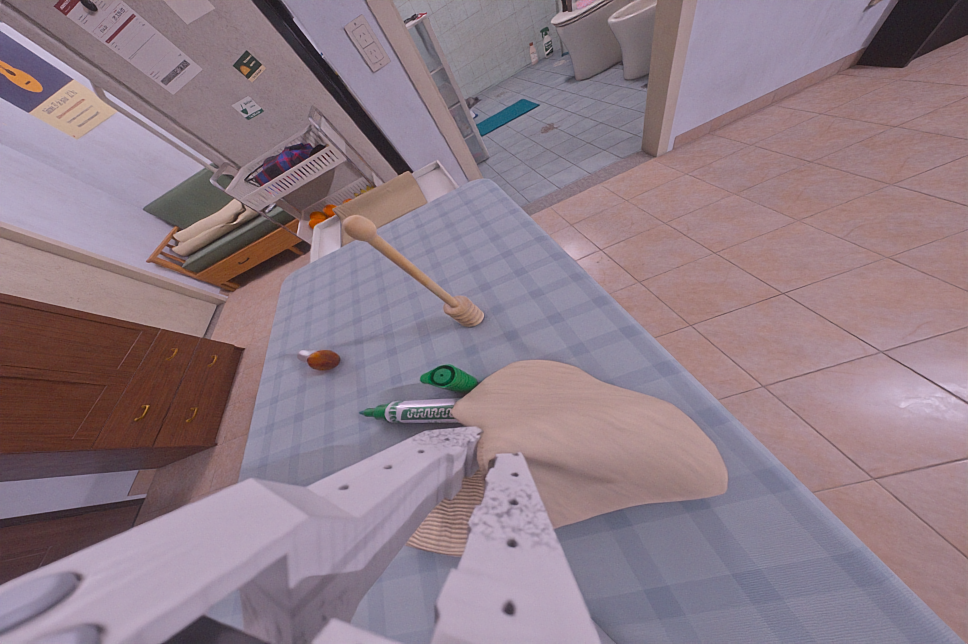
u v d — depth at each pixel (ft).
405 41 2.705
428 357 0.629
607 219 4.364
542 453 0.250
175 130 2.967
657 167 4.573
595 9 6.056
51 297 5.599
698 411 0.389
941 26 3.439
